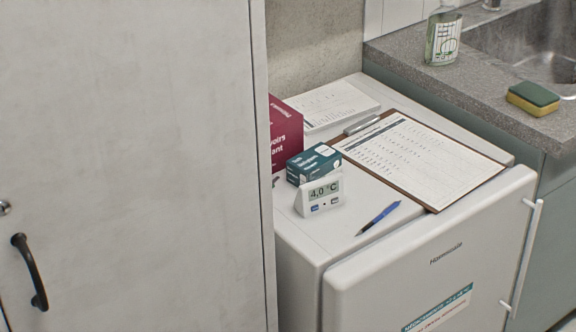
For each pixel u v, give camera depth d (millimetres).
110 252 990
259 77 1009
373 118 1567
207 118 985
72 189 902
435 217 1309
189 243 1079
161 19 865
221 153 1032
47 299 907
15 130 815
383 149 1483
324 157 1382
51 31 786
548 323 1960
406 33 1820
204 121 984
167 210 1019
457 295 1449
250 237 1161
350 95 1657
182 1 872
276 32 1597
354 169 1433
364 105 1618
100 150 900
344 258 1240
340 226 1287
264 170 1106
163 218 1022
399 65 1702
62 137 857
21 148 831
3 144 814
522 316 1812
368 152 1474
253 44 973
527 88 1507
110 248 987
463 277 1428
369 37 1784
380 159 1453
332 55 1744
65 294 976
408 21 1848
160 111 929
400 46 1758
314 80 1746
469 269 1428
